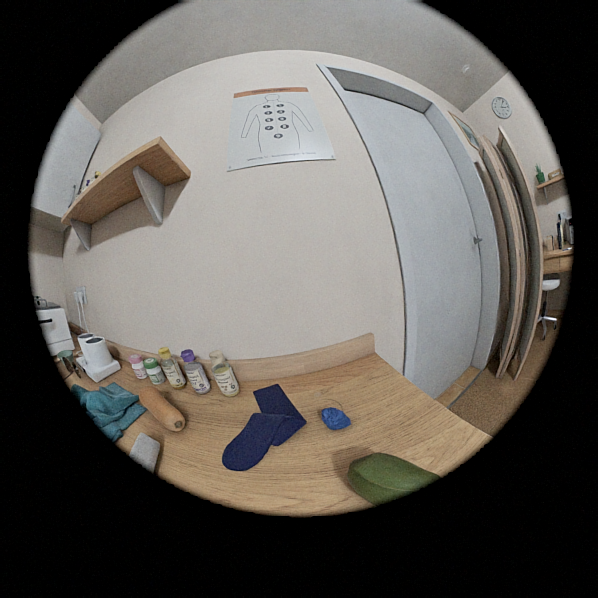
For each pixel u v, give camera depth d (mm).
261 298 331
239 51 452
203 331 303
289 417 153
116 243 289
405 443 57
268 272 340
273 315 329
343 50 519
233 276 330
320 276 351
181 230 327
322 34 387
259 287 333
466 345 531
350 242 369
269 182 367
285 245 351
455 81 431
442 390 474
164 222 323
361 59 582
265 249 346
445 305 535
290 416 153
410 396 142
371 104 652
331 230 368
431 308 523
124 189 247
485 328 496
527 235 276
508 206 341
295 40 438
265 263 342
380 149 593
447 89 586
